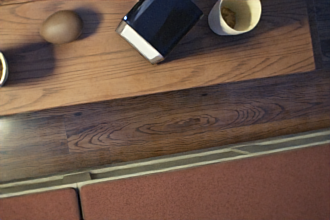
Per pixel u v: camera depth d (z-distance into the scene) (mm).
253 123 1868
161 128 1813
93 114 1775
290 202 1410
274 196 1402
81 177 1561
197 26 1055
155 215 1349
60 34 958
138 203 1342
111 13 1027
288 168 1409
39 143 1745
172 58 1047
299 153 1417
